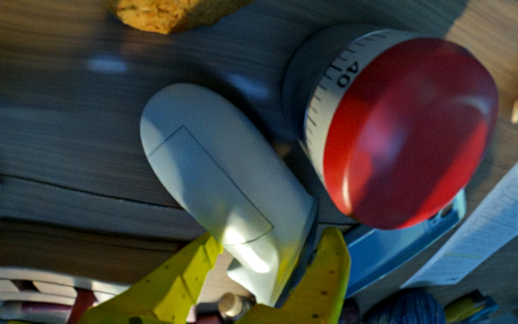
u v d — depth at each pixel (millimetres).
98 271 114
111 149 108
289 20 89
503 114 126
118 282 113
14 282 107
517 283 352
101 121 100
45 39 76
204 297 183
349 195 61
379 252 177
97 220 130
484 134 53
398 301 228
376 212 63
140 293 74
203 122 75
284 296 93
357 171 56
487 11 90
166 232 140
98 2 73
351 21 91
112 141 106
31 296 115
